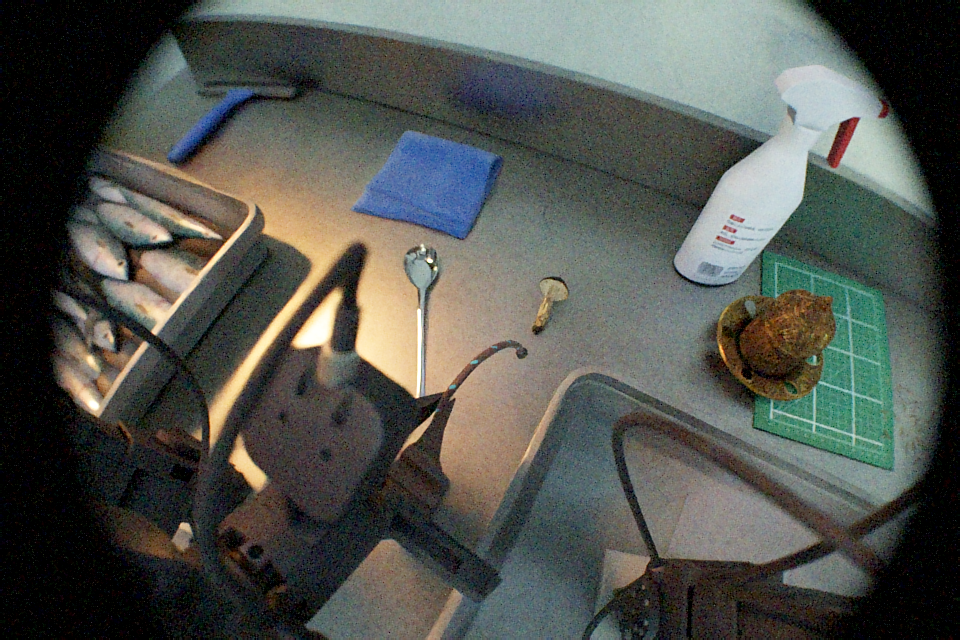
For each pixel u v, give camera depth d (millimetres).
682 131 443
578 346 428
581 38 428
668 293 457
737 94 398
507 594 324
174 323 372
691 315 443
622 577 317
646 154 492
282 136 600
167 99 684
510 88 501
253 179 556
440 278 470
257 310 454
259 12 580
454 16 470
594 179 541
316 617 315
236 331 442
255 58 651
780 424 382
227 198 447
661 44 394
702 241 410
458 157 530
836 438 373
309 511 123
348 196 533
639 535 343
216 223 503
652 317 443
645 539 214
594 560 335
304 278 473
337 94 647
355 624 314
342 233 504
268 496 152
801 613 98
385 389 130
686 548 335
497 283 466
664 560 221
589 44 430
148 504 229
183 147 571
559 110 497
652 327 437
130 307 436
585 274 470
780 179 317
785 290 454
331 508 120
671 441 356
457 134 587
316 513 122
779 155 306
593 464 372
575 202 522
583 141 520
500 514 287
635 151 496
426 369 418
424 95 573
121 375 338
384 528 182
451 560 189
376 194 522
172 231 492
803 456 370
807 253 483
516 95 507
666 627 202
